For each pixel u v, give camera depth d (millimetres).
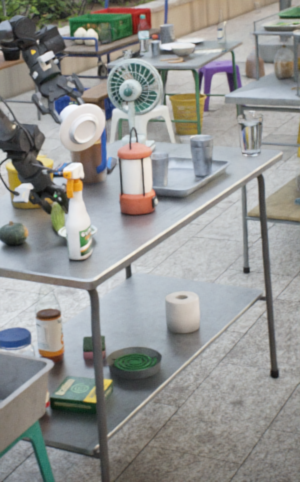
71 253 2554
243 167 3248
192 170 3253
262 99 4216
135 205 2856
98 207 2959
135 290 3601
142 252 2626
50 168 2741
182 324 3229
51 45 2888
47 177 2781
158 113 6363
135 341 3208
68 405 2812
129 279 3703
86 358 3106
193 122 6588
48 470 2545
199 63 6458
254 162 3294
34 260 2581
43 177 2768
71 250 2552
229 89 7881
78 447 2635
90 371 3034
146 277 3710
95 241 2684
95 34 8086
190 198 2979
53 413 2810
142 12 8596
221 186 3070
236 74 7205
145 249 2638
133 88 3379
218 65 7625
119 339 3230
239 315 3353
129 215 2870
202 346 3141
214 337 3199
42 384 2428
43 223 2856
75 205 2543
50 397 2825
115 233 2733
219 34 7067
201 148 3146
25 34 2849
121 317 3389
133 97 3387
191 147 3166
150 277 3708
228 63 7673
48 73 2855
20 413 2359
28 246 2684
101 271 2477
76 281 2445
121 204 2884
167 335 3233
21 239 2684
